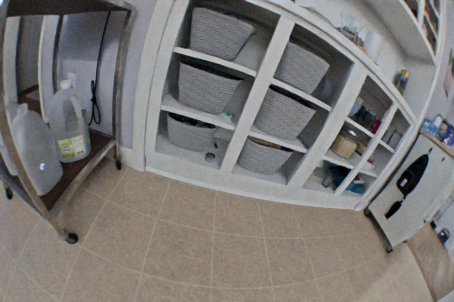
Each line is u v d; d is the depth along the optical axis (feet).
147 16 1.254
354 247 2.142
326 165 3.679
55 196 0.808
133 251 1.236
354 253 2.006
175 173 2.408
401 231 1.931
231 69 2.524
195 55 1.599
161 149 2.233
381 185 2.938
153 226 1.611
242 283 1.348
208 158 2.352
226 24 1.474
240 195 2.637
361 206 3.190
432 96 1.671
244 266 1.554
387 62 2.297
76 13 0.891
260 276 1.473
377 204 2.937
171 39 1.425
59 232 0.704
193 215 1.985
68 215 1.086
